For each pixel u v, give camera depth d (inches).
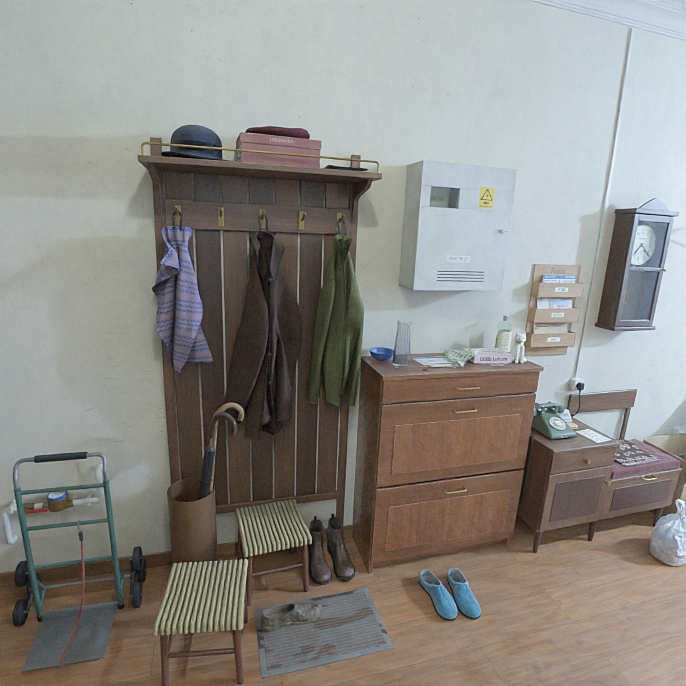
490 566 87.52
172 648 67.32
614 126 88.12
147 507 80.83
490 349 86.88
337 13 69.19
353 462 90.62
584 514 90.93
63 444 73.96
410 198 77.43
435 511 84.17
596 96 85.35
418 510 82.96
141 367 74.43
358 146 75.28
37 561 77.61
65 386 71.81
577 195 89.68
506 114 81.16
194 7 63.75
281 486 86.87
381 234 80.28
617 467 92.67
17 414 70.79
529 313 92.97
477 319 90.34
